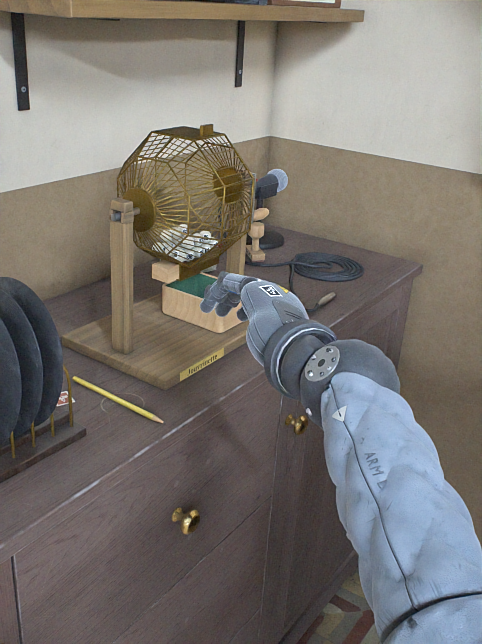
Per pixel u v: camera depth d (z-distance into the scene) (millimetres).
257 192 1459
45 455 788
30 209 1109
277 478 1189
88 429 848
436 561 346
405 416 445
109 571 851
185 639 1077
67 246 1196
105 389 934
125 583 889
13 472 757
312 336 546
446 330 1513
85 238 1226
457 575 337
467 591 331
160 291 1248
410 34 1361
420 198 1453
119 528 842
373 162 1488
